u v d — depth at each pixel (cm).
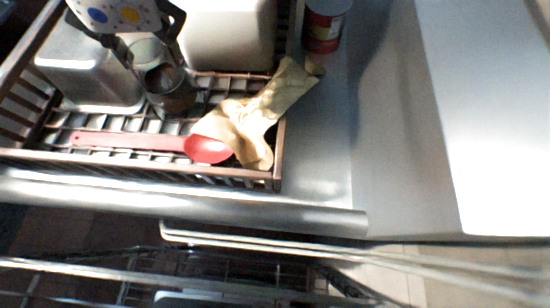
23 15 175.8
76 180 40.9
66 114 46.6
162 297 57.5
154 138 40.8
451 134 16.8
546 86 13.9
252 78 48.3
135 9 26.9
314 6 43.1
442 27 20.1
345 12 42.8
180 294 57.9
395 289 32.3
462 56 18.0
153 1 27.3
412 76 22.5
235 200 32.6
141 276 27.1
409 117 22.4
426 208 18.6
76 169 37.4
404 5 25.4
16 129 44.5
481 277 18.9
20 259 28.2
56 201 33.2
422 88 20.6
